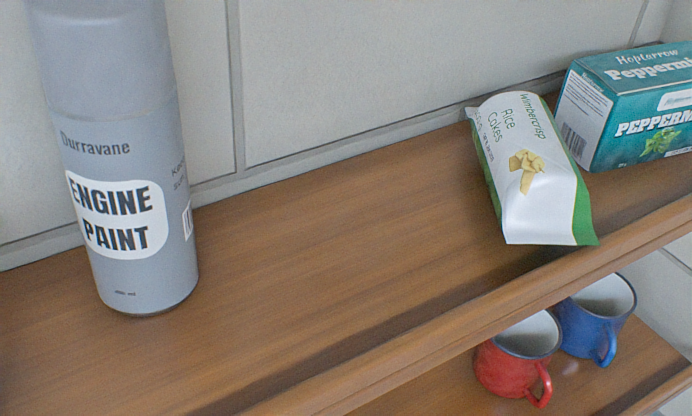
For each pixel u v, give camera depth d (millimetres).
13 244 438
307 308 434
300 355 406
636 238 483
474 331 429
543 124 498
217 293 439
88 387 380
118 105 318
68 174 356
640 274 849
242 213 500
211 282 446
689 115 562
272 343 411
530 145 477
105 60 302
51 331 408
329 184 533
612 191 549
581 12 622
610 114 526
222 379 390
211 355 402
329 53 487
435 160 566
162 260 393
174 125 353
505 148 488
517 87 638
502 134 499
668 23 710
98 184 347
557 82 669
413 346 392
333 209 510
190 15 410
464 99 604
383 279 458
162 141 346
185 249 406
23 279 438
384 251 479
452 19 535
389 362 387
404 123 579
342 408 389
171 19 404
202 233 481
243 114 477
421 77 556
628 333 811
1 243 433
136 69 313
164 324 417
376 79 529
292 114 503
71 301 426
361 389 391
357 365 377
